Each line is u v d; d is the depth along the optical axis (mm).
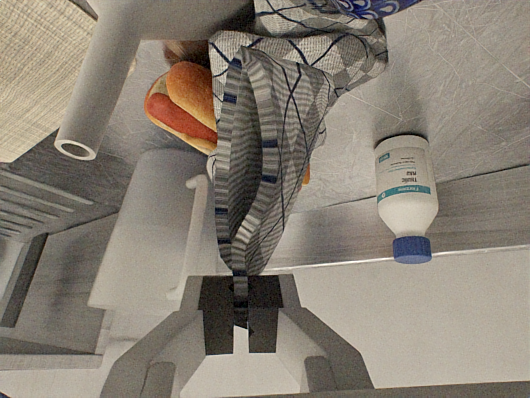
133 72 233
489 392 58
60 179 415
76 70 232
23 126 305
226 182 90
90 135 93
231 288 97
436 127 265
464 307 363
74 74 236
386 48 189
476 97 230
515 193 302
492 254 364
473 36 186
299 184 123
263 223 94
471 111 244
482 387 59
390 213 261
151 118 213
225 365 541
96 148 96
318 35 158
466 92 227
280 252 452
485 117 249
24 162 378
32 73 238
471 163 310
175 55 216
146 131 301
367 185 369
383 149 281
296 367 86
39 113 284
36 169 393
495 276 355
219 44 152
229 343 92
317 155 318
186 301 88
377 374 393
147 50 214
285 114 98
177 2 121
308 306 486
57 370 891
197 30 148
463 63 204
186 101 195
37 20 196
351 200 410
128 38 109
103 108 98
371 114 256
